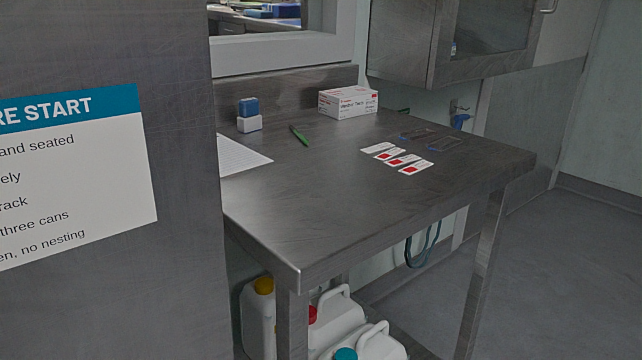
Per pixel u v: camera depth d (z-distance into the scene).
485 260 1.018
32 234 0.390
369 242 0.595
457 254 2.126
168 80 0.425
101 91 0.387
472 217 2.171
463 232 2.165
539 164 2.543
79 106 0.380
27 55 0.343
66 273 0.423
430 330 1.659
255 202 0.669
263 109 1.052
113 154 0.413
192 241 0.509
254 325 1.146
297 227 0.606
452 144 0.915
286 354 0.621
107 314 0.468
